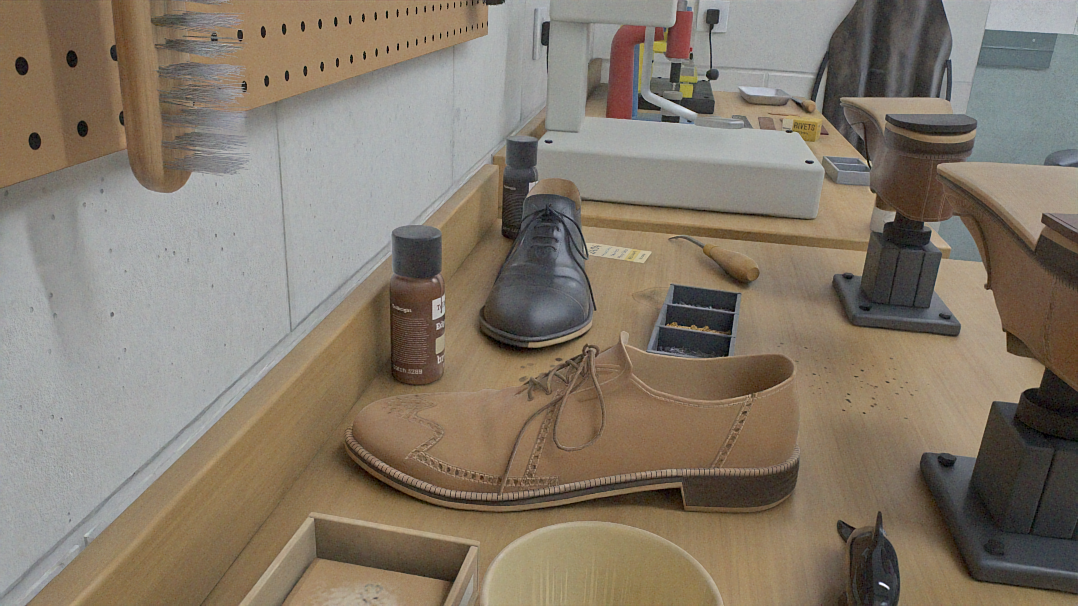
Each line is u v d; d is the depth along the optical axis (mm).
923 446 608
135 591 366
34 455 343
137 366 406
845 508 532
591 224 1138
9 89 281
